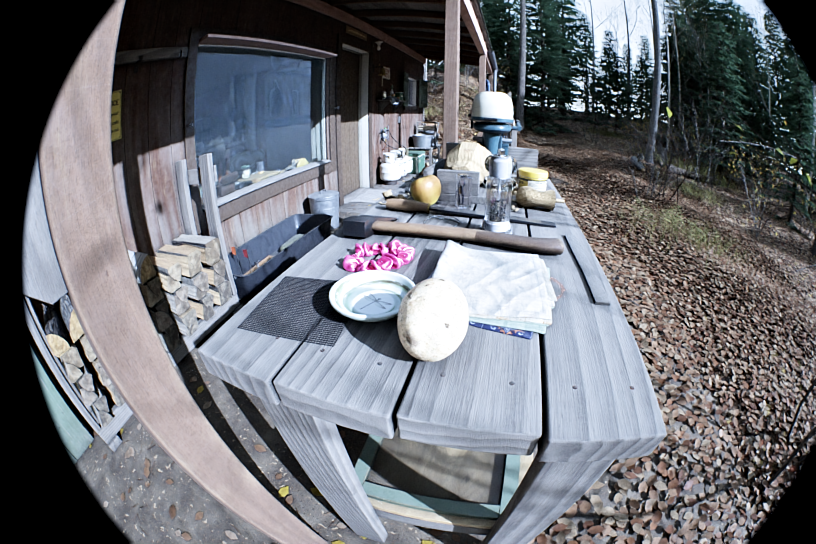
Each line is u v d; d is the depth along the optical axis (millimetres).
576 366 272
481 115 1322
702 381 1324
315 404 241
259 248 2241
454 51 1761
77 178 108
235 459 336
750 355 1358
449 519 516
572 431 205
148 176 1119
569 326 329
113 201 161
